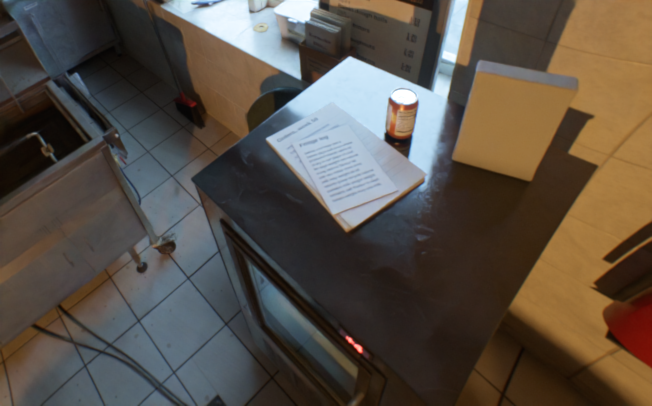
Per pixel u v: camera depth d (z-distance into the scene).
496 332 1.603
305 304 0.789
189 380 1.658
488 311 0.645
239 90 2.320
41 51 3.176
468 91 1.161
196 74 2.700
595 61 0.866
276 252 0.790
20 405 1.692
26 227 1.483
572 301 1.272
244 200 0.892
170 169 2.564
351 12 1.513
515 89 0.701
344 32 1.487
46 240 1.588
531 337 1.505
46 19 3.098
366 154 0.912
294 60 1.856
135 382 1.681
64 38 3.254
